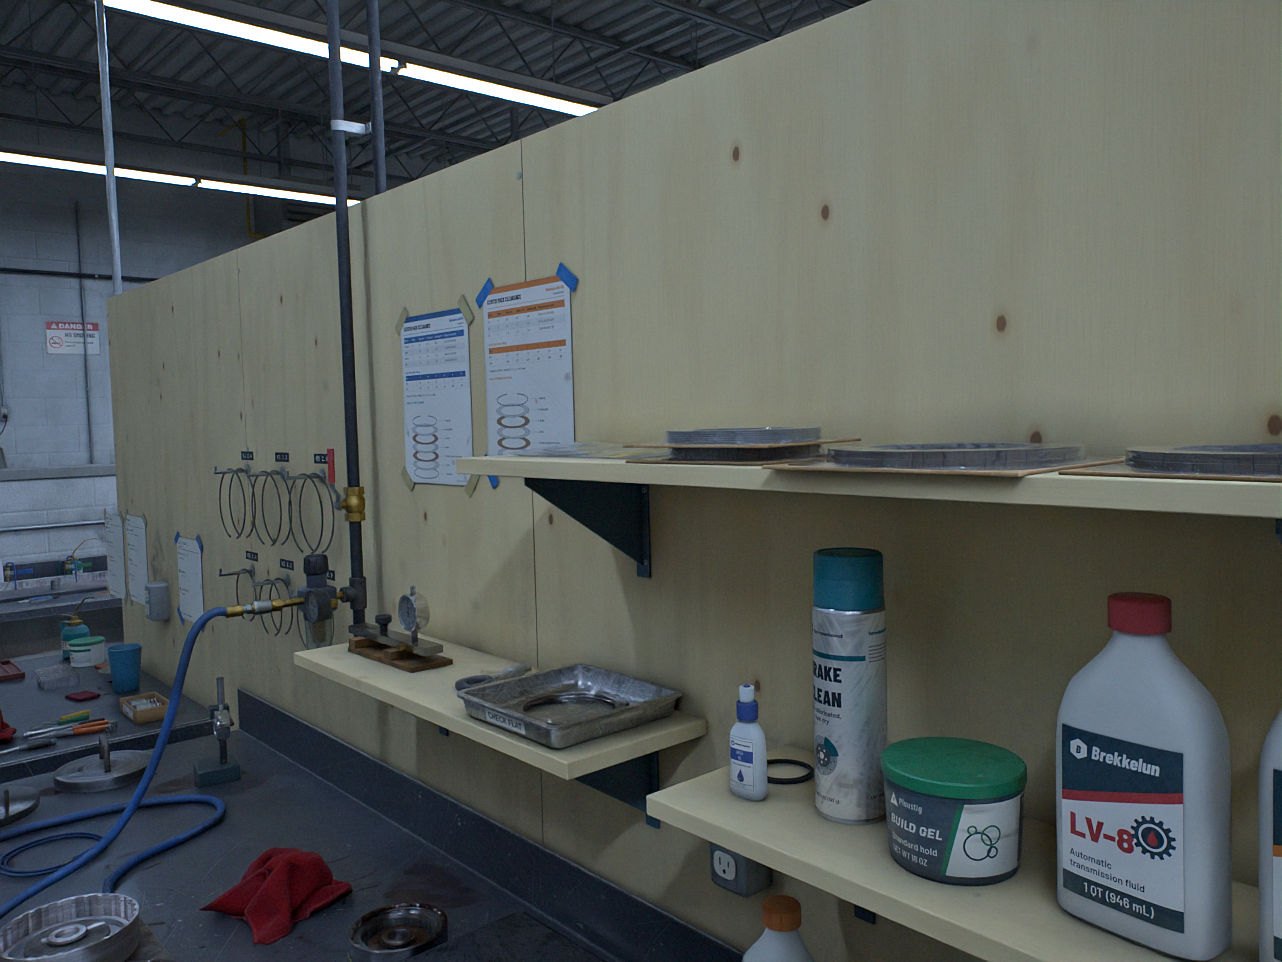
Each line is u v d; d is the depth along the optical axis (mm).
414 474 1691
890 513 981
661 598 1240
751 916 1154
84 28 6200
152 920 1479
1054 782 870
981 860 760
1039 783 881
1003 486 665
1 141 5702
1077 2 820
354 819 1823
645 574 1255
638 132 1225
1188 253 767
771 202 1073
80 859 1539
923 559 956
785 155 1055
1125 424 808
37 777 2098
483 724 1193
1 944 1329
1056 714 865
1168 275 778
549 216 1370
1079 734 699
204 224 8132
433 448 1639
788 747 1084
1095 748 689
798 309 1053
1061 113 834
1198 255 762
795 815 903
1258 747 750
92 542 4879
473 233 1516
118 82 7090
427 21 6275
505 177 1444
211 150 7516
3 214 7226
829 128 1011
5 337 7248
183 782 2038
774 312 1078
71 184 7503
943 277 923
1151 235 786
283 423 2105
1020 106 860
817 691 896
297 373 2037
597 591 1336
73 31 6245
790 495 1075
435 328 1613
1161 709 657
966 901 741
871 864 804
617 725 1141
